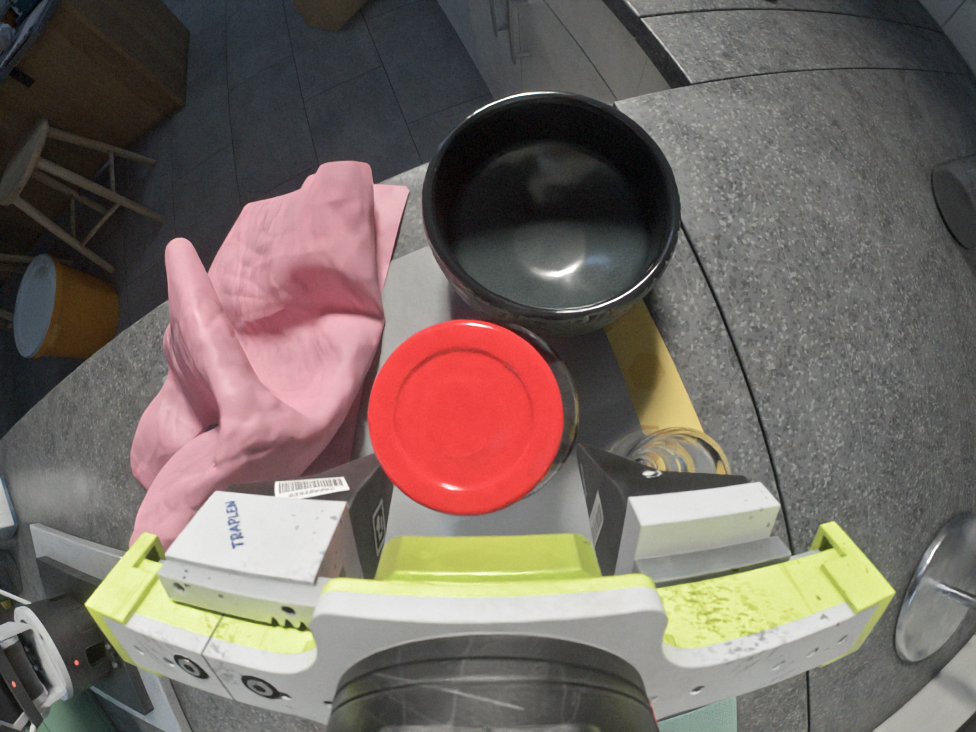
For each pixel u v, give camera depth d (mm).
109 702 272
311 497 106
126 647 66
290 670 63
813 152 257
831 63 260
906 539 225
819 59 261
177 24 1318
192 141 1352
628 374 257
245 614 73
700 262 260
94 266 1360
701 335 256
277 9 1388
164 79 1215
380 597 61
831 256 250
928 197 243
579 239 252
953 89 242
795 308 251
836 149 255
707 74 268
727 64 268
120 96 1121
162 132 1381
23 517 299
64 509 291
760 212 258
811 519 238
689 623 74
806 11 268
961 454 223
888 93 252
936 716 149
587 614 57
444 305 269
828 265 250
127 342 293
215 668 64
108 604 66
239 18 1410
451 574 64
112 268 1323
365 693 51
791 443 244
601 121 205
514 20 630
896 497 230
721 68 268
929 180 243
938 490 224
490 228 252
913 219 244
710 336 255
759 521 92
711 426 251
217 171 1321
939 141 243
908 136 248
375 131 1271
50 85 807
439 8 1302
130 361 291
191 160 1342
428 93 1267
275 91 1330
